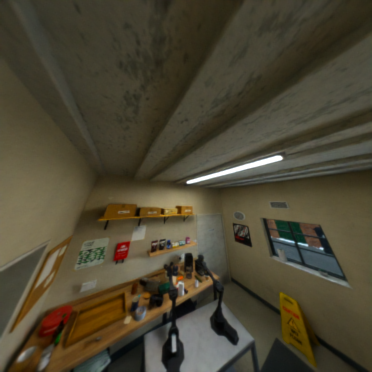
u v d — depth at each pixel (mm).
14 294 679
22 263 731
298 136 719
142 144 856
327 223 1539
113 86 426
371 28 253
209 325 1084
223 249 2621
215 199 3106
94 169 1397
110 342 865
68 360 759
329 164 1114
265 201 2260
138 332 1358
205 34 290
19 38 270
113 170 1603
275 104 437
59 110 485
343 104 484
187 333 1014
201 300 1928
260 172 1568
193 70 370
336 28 276
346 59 298
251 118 511
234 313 1711
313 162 1159
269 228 2217
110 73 383
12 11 231
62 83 397
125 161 1230
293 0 213
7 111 357
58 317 978
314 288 1496
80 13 261
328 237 1503
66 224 1067
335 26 273
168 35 293
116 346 1225
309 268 1644
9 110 361
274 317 1662
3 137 366
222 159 1123
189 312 1275
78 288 1218
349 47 277
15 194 466
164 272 1722
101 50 325
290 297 1657
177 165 1187
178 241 2002
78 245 1331
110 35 295
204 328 1057
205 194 2943
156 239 1853
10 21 244
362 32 263
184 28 281
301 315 1446
